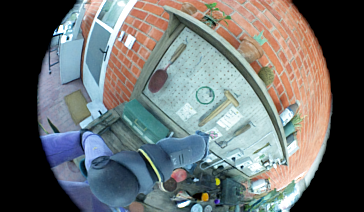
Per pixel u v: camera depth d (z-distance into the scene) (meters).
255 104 0.377
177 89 0.469
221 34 0.327
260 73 0.262
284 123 0.273
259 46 0.196
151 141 0.490
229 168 0.614
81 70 0.863
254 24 0.239
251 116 0.407
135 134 0.518
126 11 0.350
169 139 0.135
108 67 0.603
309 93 0.196
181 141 0.139
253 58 0.237
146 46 0.449
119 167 0.067
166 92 0.494
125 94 0.658
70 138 0.095
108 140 0.366
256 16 0.208
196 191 0.431
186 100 0.480
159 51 0.398
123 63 0.541
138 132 0.495
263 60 0.307
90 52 0.626
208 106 0.458
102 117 0.392
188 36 0.344
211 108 0.458
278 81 0.311
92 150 0.080
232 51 0.230
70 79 0.688
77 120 0.655
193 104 0.478
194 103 0.474
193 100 0.469
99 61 0.625
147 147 0.108
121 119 0.503
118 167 0.066
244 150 0.507
